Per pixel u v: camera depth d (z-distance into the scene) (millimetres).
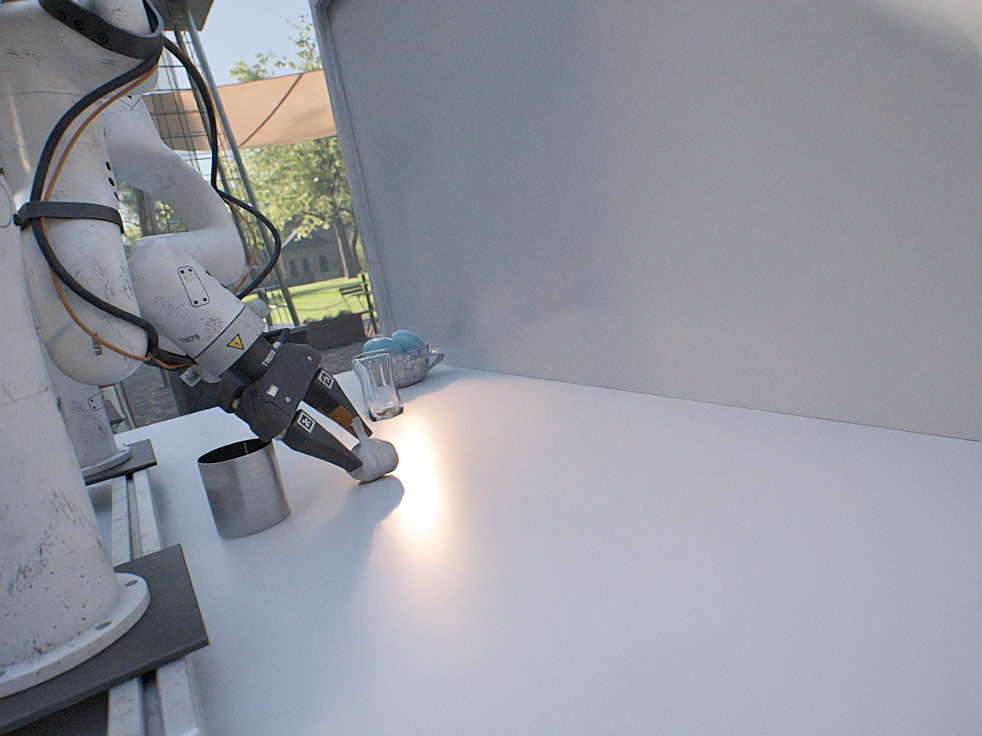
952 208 503
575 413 838
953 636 317
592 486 592
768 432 642
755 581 397
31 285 501
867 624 339
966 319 515
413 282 1423
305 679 384
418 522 585
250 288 768
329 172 40968
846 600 362
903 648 316
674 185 735
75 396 803
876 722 276
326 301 24852
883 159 537
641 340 849
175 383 2330
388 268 1525
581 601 412
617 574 435
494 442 780
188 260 604
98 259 516
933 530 414
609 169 817
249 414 627
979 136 475
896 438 568
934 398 552
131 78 536
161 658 353
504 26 920
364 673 379
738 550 436
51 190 510
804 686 305
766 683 312
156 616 400
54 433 376
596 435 734
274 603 484
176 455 1025
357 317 9358
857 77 538
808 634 340
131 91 564
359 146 1484
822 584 381
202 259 743
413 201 1318
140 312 593
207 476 622
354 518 623
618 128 785
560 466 658
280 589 505
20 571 351
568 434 757
